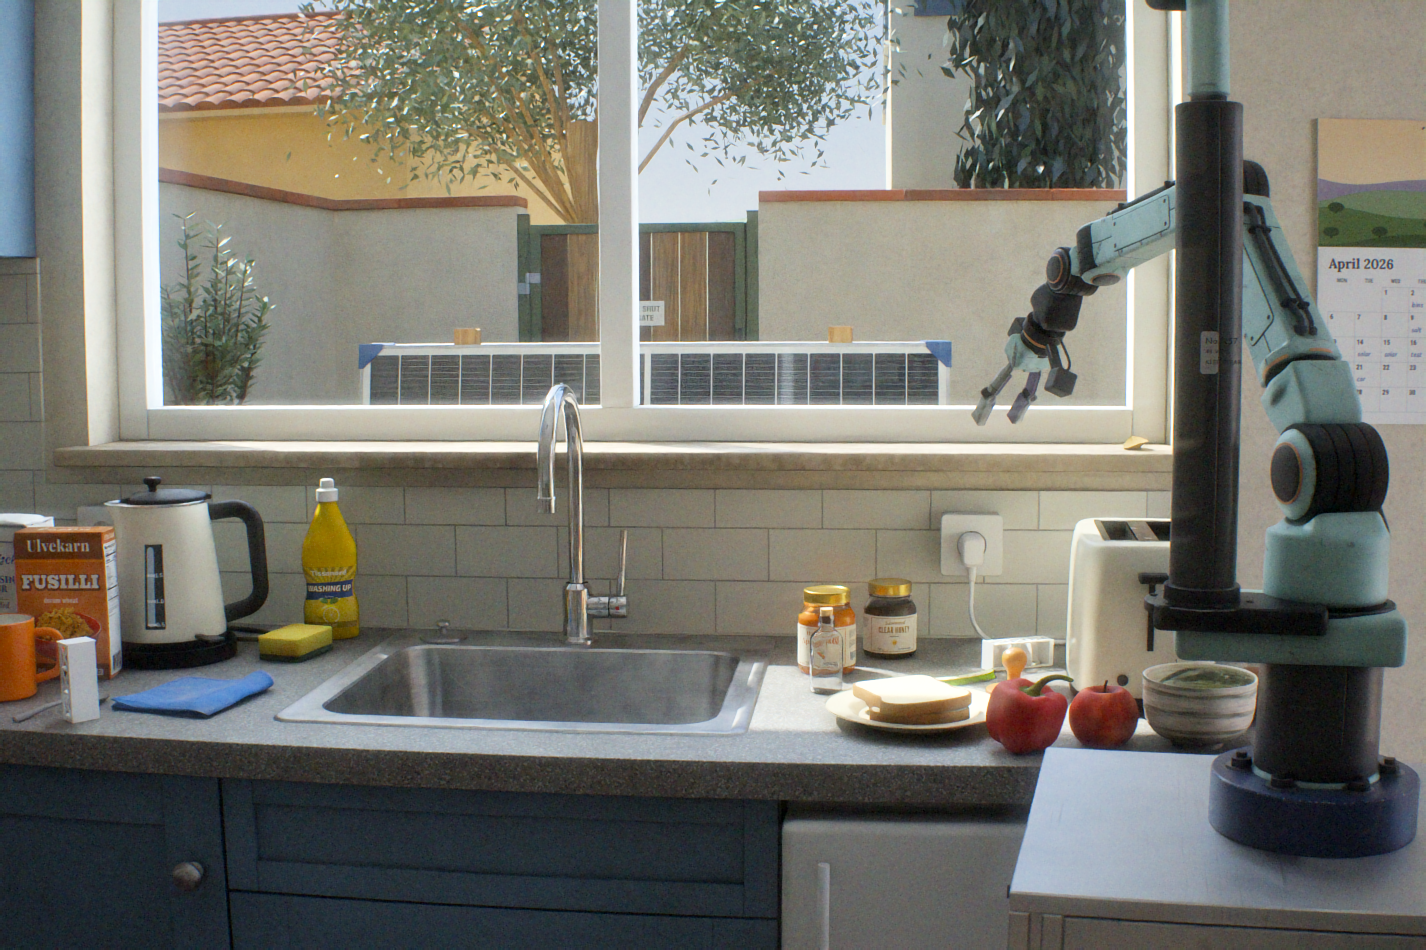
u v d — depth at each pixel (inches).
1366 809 44.78
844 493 85.50
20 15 86.61
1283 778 46.19
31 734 65.46
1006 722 61.84
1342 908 41.02
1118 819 49.40
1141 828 48.44
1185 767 54.88
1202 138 44.85
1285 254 50.49
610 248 89.90
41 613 74.57
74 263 89.50
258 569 81.71
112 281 93.13
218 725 67.08
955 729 66.01
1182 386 46.02
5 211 85.98
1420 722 83.49
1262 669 47.75
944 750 63.24
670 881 64.63
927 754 62.71
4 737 65.64
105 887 67.85
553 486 76.09
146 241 93.50
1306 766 46.30
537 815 64.86
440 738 65.45
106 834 67.57
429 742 64.82
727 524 86.37
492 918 65.54
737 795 62.19
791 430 89.77
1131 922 42.64
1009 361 66.34
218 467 87.33
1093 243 60.43
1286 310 48.71
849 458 83.26
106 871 67.76
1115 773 54.43
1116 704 62.26
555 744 64.61
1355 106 80.75
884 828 61.77
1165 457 81.41
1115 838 47.59
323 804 65.89
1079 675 69.91
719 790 62.26
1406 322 81.35
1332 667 45.78
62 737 65.30
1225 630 45.56
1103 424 87.79
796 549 86.08
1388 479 45.80
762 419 89.89
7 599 76.83
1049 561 84.63
